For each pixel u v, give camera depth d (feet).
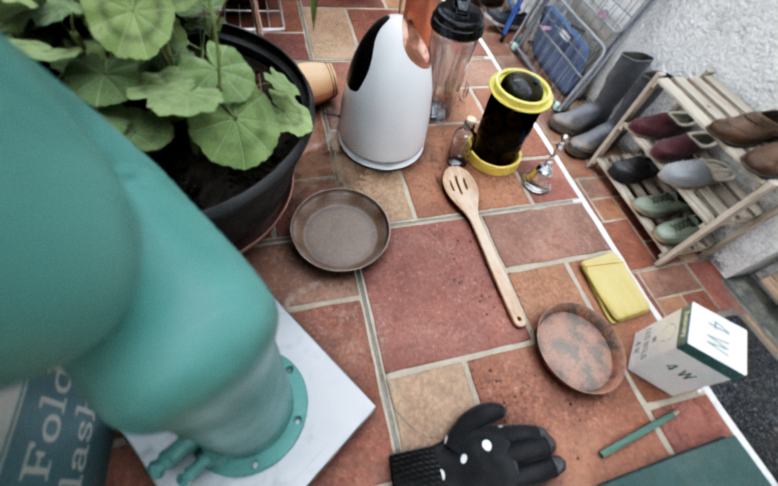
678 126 4.776
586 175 5.563
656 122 4.732
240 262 0.701
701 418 1.709
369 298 1.803
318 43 2.916
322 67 2.334
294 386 1.450
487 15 7.251
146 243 0.614
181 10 1.359
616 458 1.564
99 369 0.545
